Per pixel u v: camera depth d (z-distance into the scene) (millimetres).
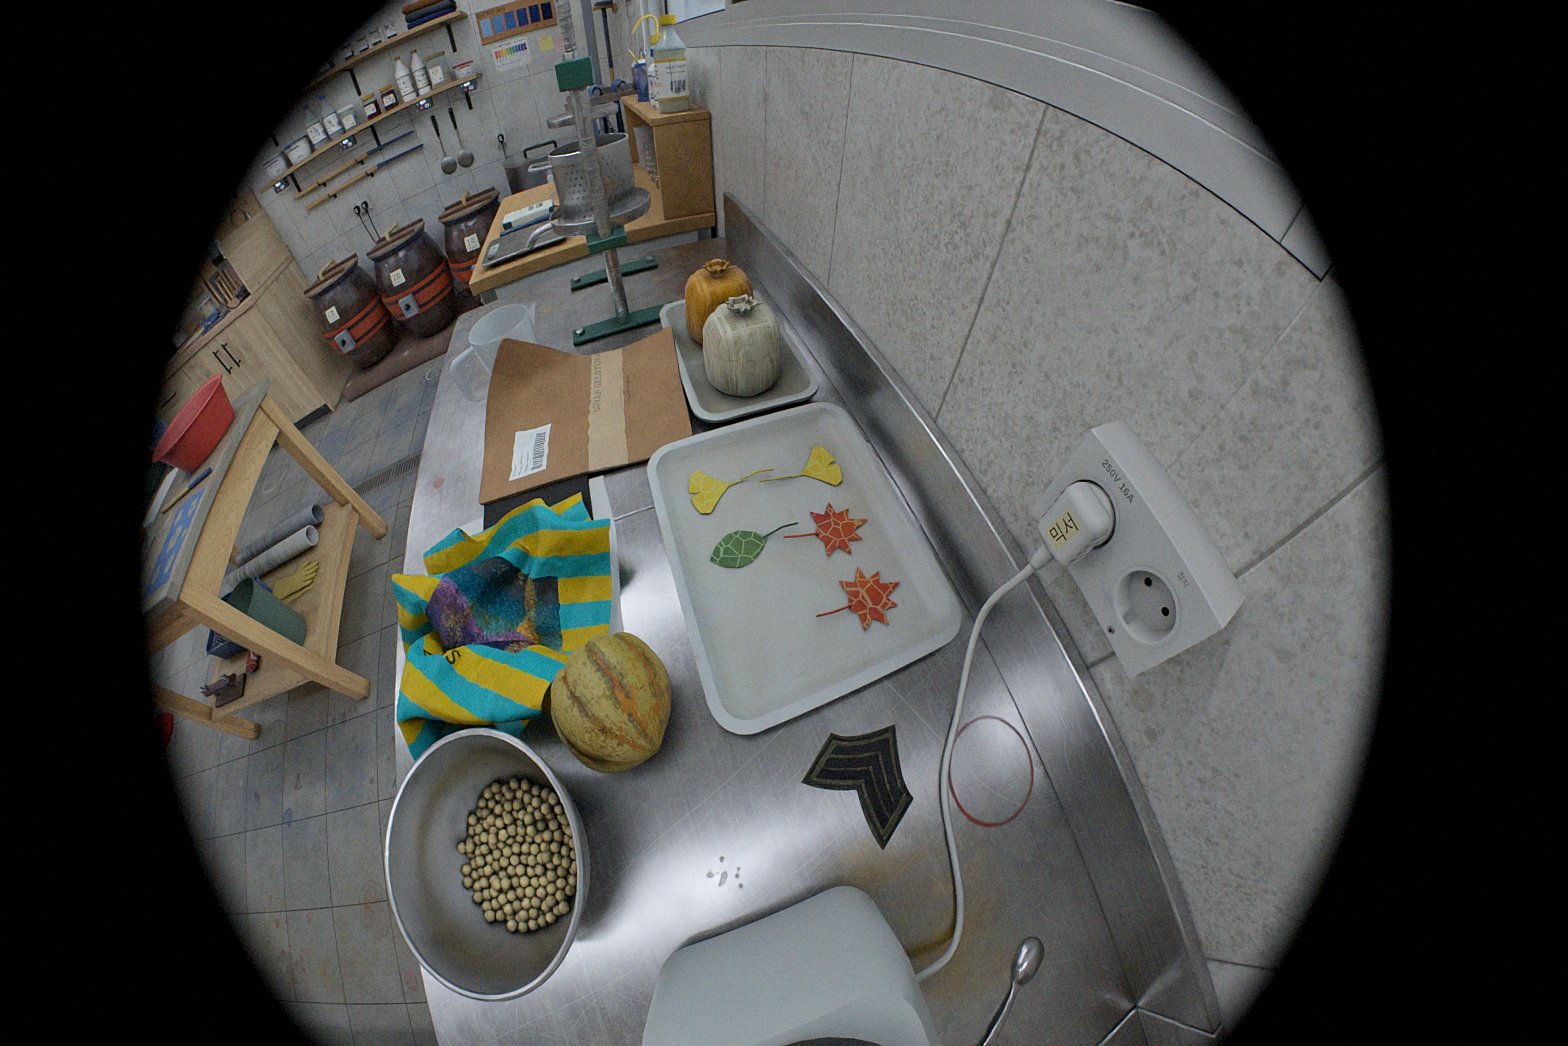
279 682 851
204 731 891
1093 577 210
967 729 330
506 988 170
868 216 359
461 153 1555
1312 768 100
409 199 1590
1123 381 186
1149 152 126
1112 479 181
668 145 670
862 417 482
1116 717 243
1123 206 143
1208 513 154
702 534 412
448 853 240
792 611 376
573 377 520
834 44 304
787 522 421
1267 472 117
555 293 664
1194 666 176
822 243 462
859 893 247
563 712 254
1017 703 336
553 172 431
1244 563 138
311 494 1524
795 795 307
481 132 1533
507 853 250
